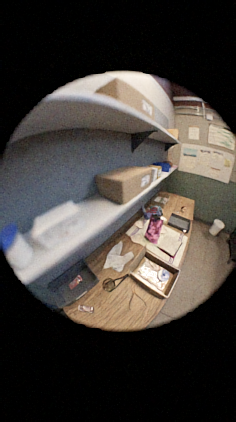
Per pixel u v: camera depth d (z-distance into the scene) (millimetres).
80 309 300
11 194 179
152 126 355
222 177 1127
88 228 277
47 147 238
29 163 207
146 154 798
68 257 469
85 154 371
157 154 1007
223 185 1168
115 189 364
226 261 822
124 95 171
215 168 1175
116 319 270
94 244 638
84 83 176
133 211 982
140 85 389
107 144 441
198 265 1030
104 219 312
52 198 321
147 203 1253
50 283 361
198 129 1059
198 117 914
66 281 468
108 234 744
